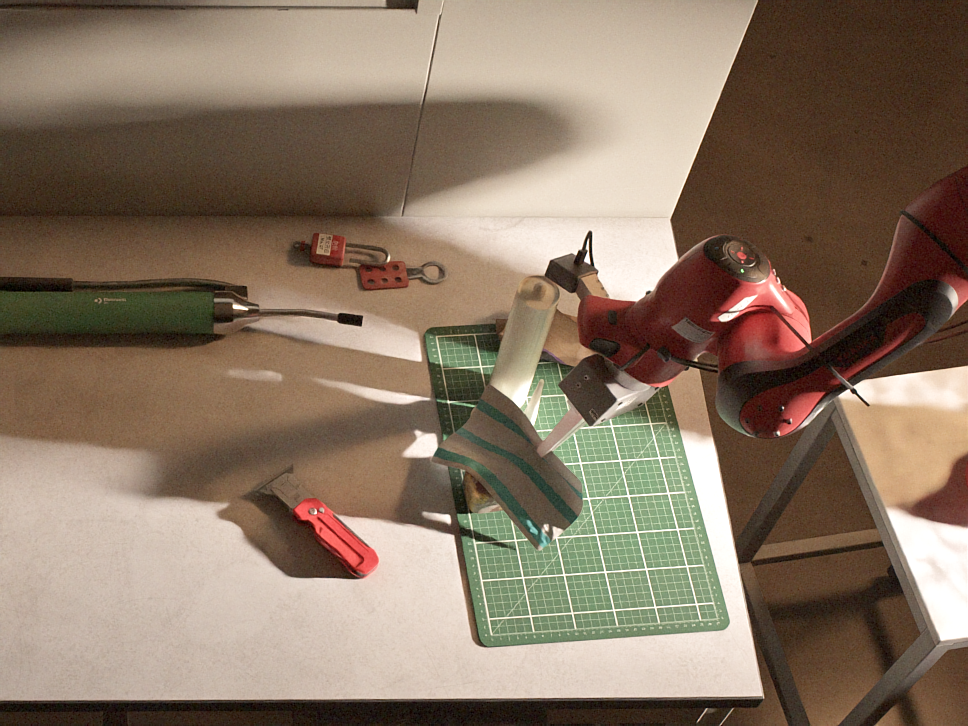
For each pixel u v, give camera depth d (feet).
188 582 6.628
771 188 10.880
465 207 7.547
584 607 6.592
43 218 7.555
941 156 11.049
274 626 6.536
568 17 6.550
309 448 6.956
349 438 6.984
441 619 6.563
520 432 6.790
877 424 7.302
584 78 6.843
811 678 9.102
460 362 7.181
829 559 9.481
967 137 11.140
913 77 11.412
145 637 6.503
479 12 6.523
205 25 6.568
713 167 10.963
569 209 7.566
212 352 7.195
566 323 7.046
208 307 7.109
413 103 6.961
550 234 7.557
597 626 6.550
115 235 7.512
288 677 6.426
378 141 7.161
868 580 9.416
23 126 7.056
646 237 7.558
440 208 7.551
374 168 7.311
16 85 6.844
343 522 6.706
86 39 6.626
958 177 5.423
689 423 7.050
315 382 7.125
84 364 7.152
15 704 6.369
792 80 11.375
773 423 5.717
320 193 7.453
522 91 6.906
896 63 11.476
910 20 11.692
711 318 5.812
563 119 7.053
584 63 6.769
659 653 6.503
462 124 7.074
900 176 10.953
